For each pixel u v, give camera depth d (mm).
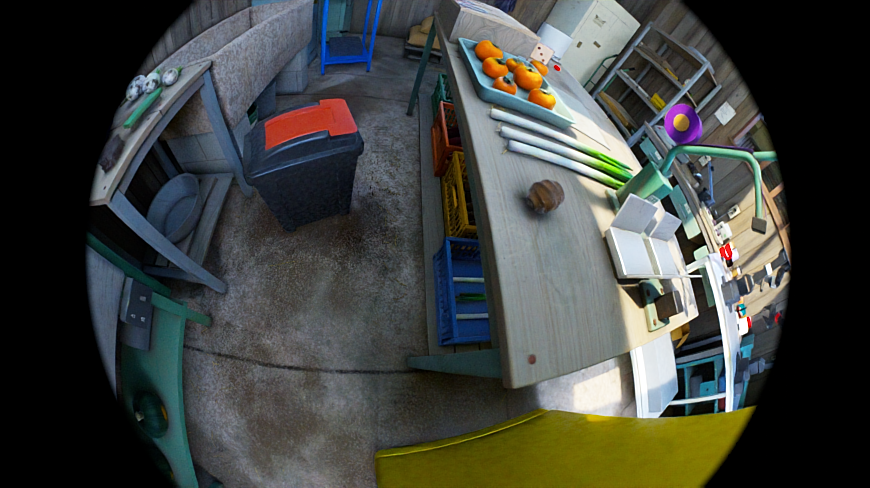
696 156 1197
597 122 686
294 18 762
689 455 187
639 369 978
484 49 537
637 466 272
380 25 2113
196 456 419
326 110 706
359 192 1187
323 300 929
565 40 1042
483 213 335
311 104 692
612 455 368
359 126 1391
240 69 558
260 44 605
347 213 1111
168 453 257
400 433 792
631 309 337
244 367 708
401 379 890
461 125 469
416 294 1058
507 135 406
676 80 959
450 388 925
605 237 375
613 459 349
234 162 763
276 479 540
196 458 413
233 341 732
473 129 396
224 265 834
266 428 635
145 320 306
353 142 730
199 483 345
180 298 690
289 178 723
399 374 897
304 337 846
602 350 284
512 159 390
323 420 731
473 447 687
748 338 623
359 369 861
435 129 1168
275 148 591
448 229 953
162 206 603
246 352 736
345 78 1608
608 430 509
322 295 936
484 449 654
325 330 884
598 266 348
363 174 1241
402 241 1143
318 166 734
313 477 603
